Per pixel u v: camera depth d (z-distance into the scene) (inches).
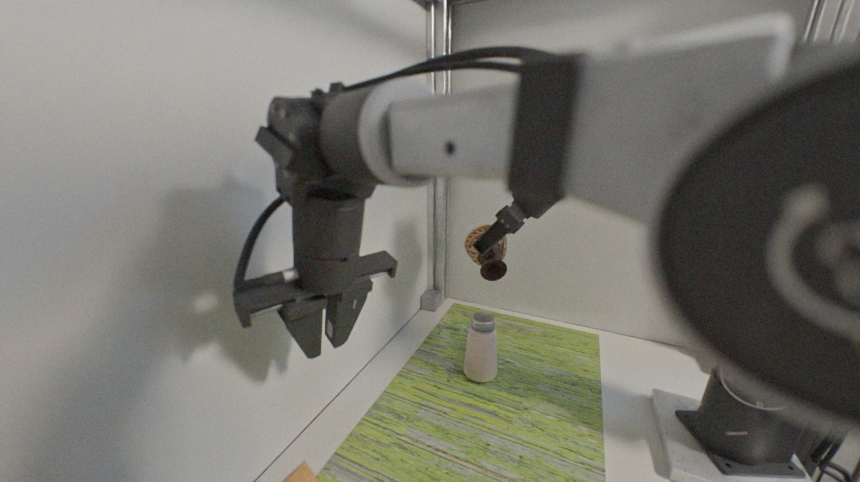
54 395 8.78
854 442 30.75
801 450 35.73
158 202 10.39
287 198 9.43
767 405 13.63
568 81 3.45
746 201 2.17
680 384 21.11
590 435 17.50
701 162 2.33
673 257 2.58
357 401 19.77
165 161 10.42
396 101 6.49
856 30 16.13
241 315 10.09
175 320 11.28
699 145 2.38
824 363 2.07
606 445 16.99
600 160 3.47
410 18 22.49
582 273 26.32
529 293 28.65
